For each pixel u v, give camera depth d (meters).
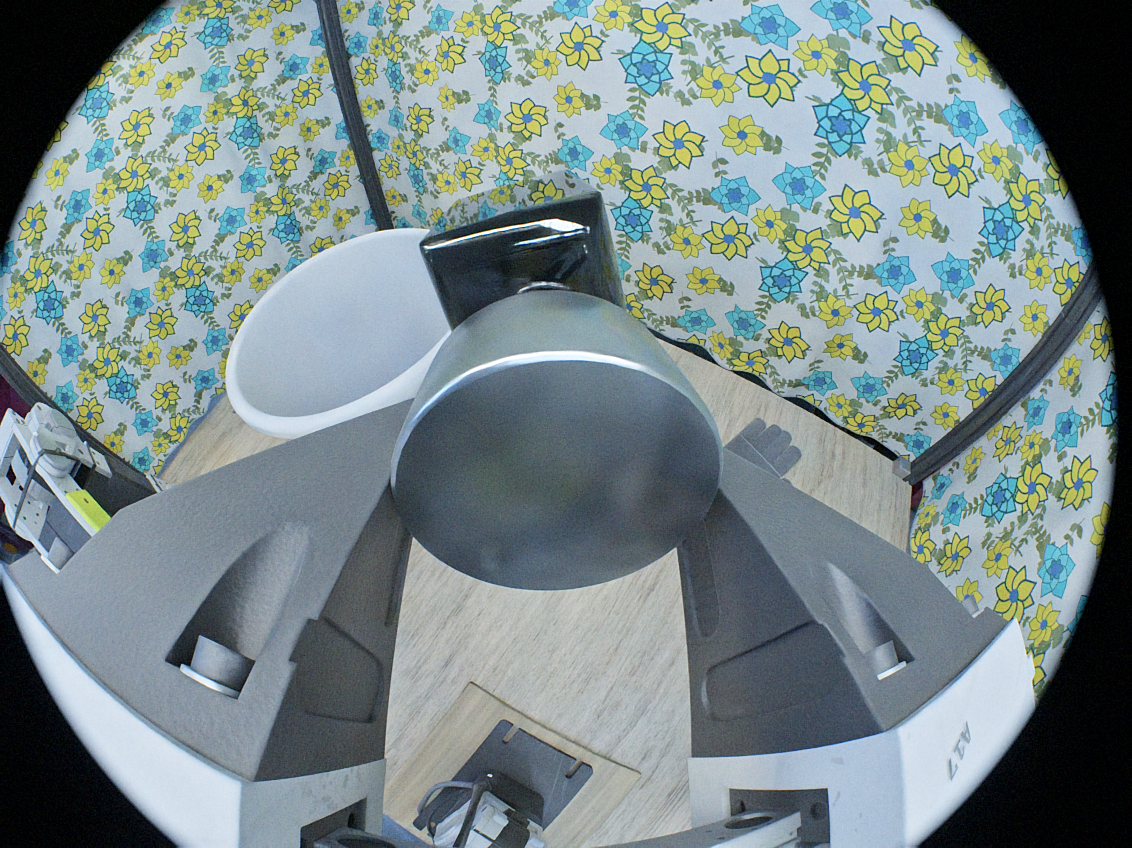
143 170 0.270
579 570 0.051
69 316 0.249
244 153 0.436
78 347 0.285
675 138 0.386
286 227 0.607
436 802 0.268
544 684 0.376
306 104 0.479
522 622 0.419
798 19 0.172
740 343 0.566
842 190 0.306
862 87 0.191
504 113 0.468
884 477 0.489
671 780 0.292
